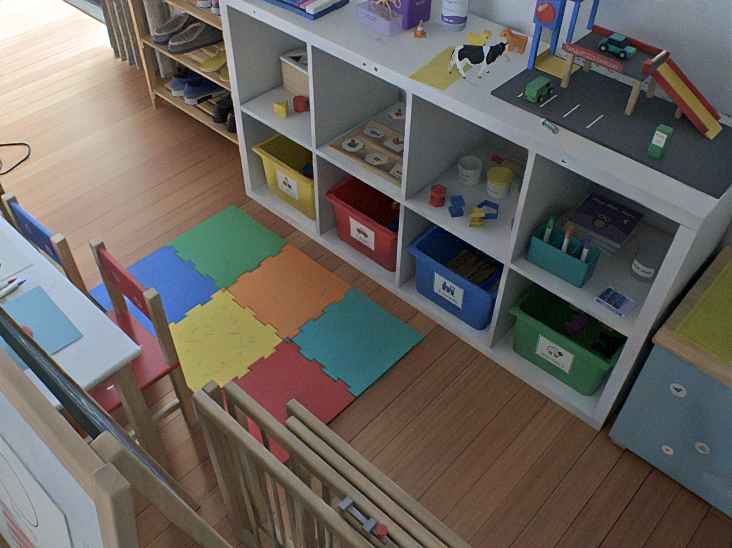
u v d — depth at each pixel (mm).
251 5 1896
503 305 1874
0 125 2814
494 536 1640
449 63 1676
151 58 2755
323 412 1864
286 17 1842
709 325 1509
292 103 2235
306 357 1993
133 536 618
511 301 1912
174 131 2797
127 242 2334
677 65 1575
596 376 1794
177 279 2202
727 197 1394
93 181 2563
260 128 2348
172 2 2373
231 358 1986
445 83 1609
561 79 1620
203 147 2722
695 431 1576
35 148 2704
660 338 1483
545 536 1641
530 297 1910
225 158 2674
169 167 2629
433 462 1775
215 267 2243
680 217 1323
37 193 2510
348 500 1049
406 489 1721
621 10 1597
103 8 2990
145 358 1647
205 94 2758
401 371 1976
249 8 1909
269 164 2357
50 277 1527
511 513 1681
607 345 1973
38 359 789
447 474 1752
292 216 2385
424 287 2096
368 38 1765
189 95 2719
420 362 1999
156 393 1909
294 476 1094
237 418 1259
